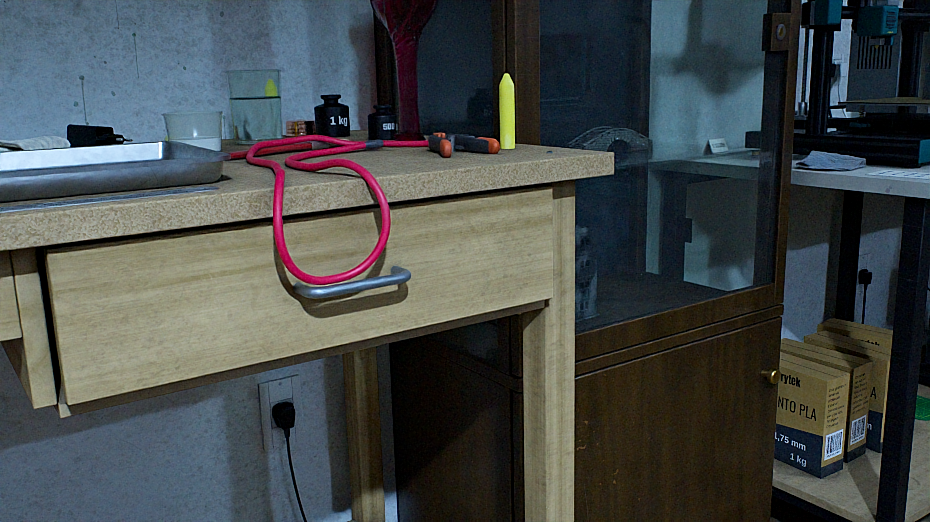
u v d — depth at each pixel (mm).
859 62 1888
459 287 860
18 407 1191
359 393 1418
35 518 1230
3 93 1116
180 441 1334
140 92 1212
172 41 1225
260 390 1388
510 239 887
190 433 1341
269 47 1308
